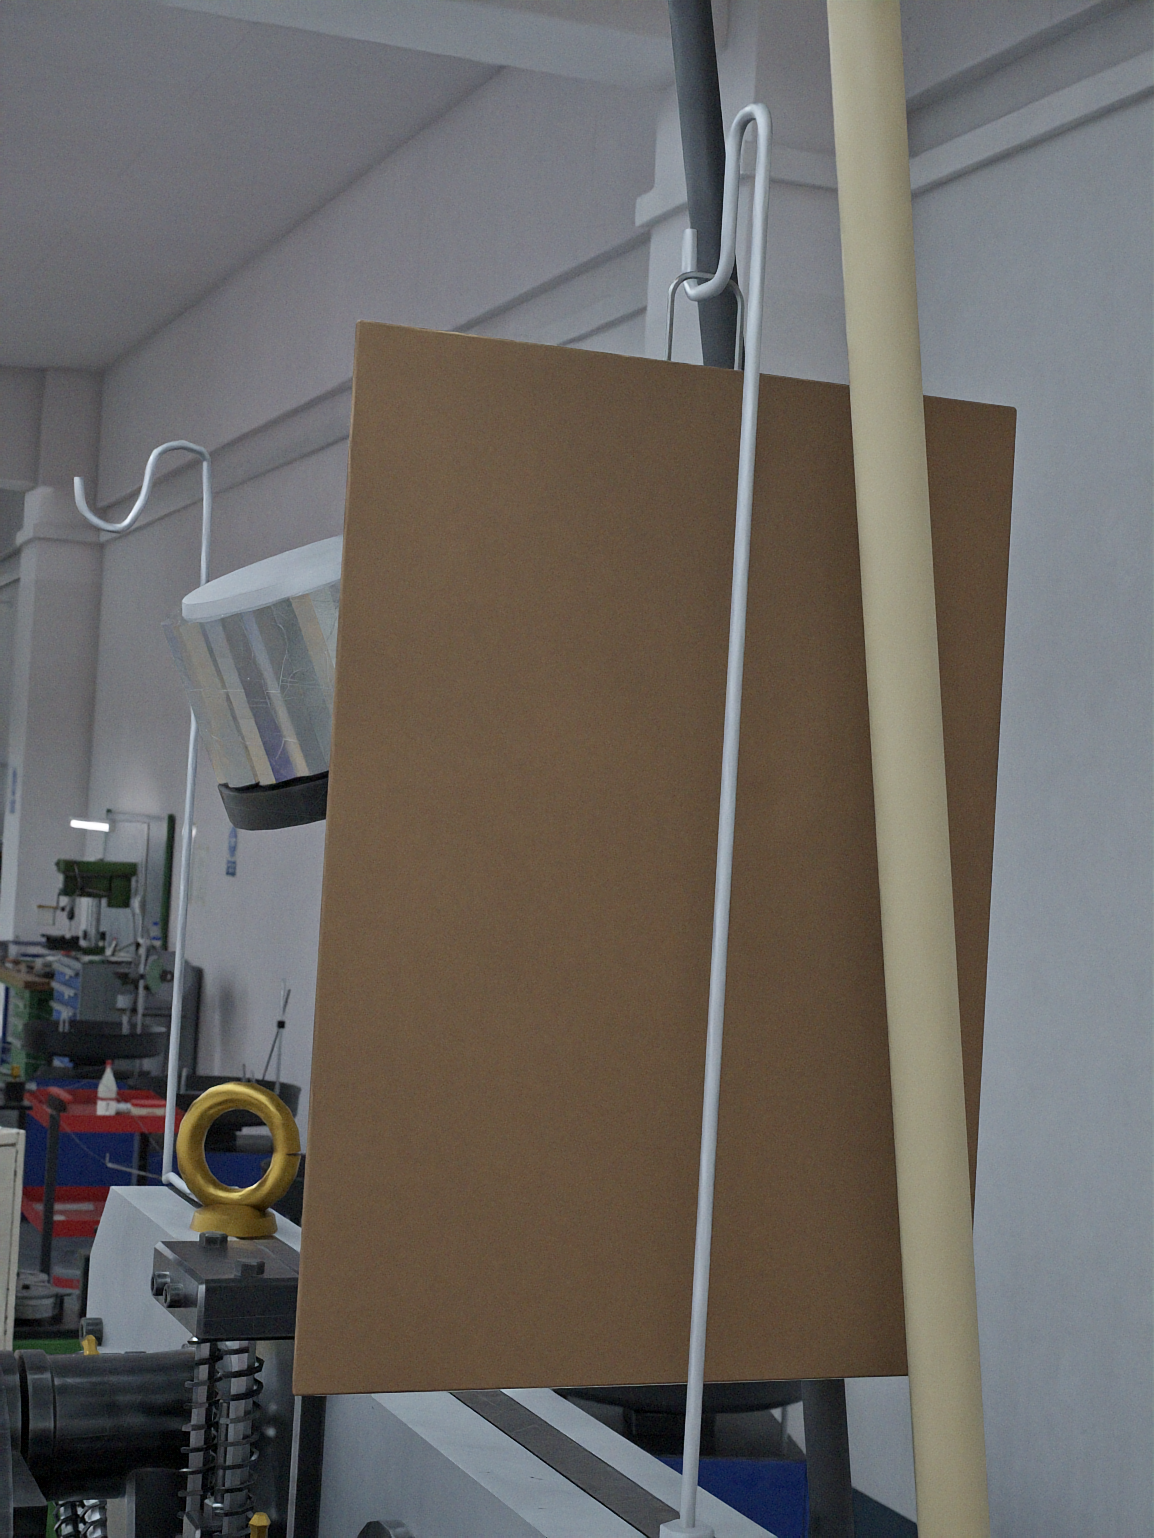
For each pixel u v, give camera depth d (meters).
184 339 13.714
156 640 14.237
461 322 9.241
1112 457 5.305
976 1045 0.805
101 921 14.986
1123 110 5.349
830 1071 0.786
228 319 12.757
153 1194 1.335
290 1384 0.960
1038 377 5.601
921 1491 0.727
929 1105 0.721
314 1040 0.724
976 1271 5.608
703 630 0.770
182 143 10.234
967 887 0.804
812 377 6.174
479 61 8.891
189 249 12.197
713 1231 0.771
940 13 5.984
